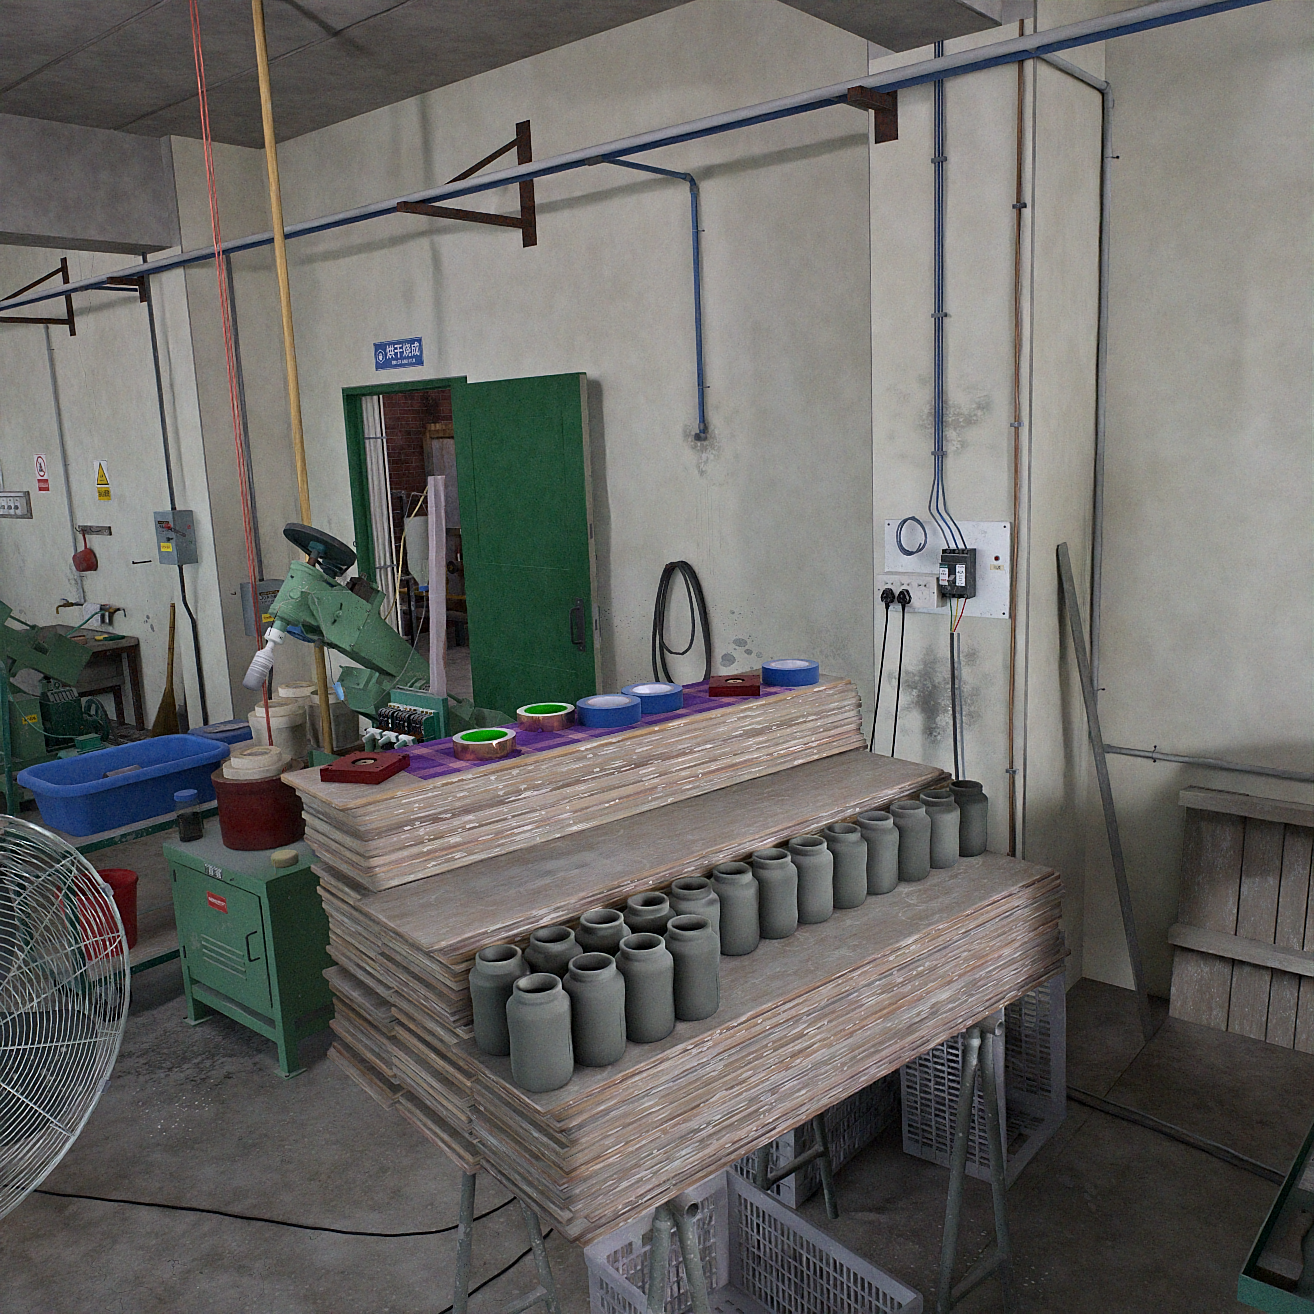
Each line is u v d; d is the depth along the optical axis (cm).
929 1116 282.8
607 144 364.8
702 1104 163.9
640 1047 160.0
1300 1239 158.0
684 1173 163.3
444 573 369.6
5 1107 179.2
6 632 632.1
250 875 329.2
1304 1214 162.5
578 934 169.5
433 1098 174.7
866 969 184.3
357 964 192.8
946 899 204.8
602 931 167.4
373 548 590.5
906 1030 192.5
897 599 329.9
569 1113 148.9
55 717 629.3
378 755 192.3
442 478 365.5
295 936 334.2
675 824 204.5
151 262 551.6
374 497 592.0
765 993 173.7
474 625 527.8
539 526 483.9
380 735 365.6
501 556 505.4
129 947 381.3
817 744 240.8
